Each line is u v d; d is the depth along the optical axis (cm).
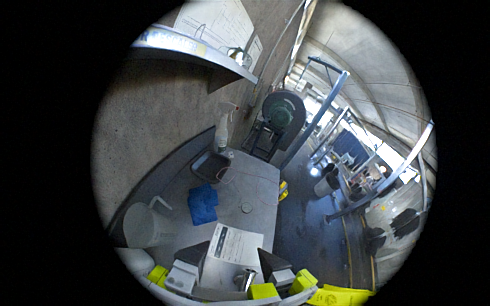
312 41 147.1
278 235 98.7
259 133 130.0
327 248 92.6
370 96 198.9
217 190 35.9
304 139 114.2
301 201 160.7
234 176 45.4
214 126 49.8
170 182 26.2
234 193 38.7
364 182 242.5
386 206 125.0
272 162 213.9
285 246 88.0
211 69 23.2
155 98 10.2
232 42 18.5
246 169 52.3
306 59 330.1
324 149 624.1
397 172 37.7
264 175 54.7
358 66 121.7
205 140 46.2
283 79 306.7
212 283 8.6
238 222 30.0
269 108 136.1
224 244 21.4
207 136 46.5
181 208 22.8
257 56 43.9
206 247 6.4
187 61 11.3
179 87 16.1
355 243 102.6
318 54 224.5
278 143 134.7
